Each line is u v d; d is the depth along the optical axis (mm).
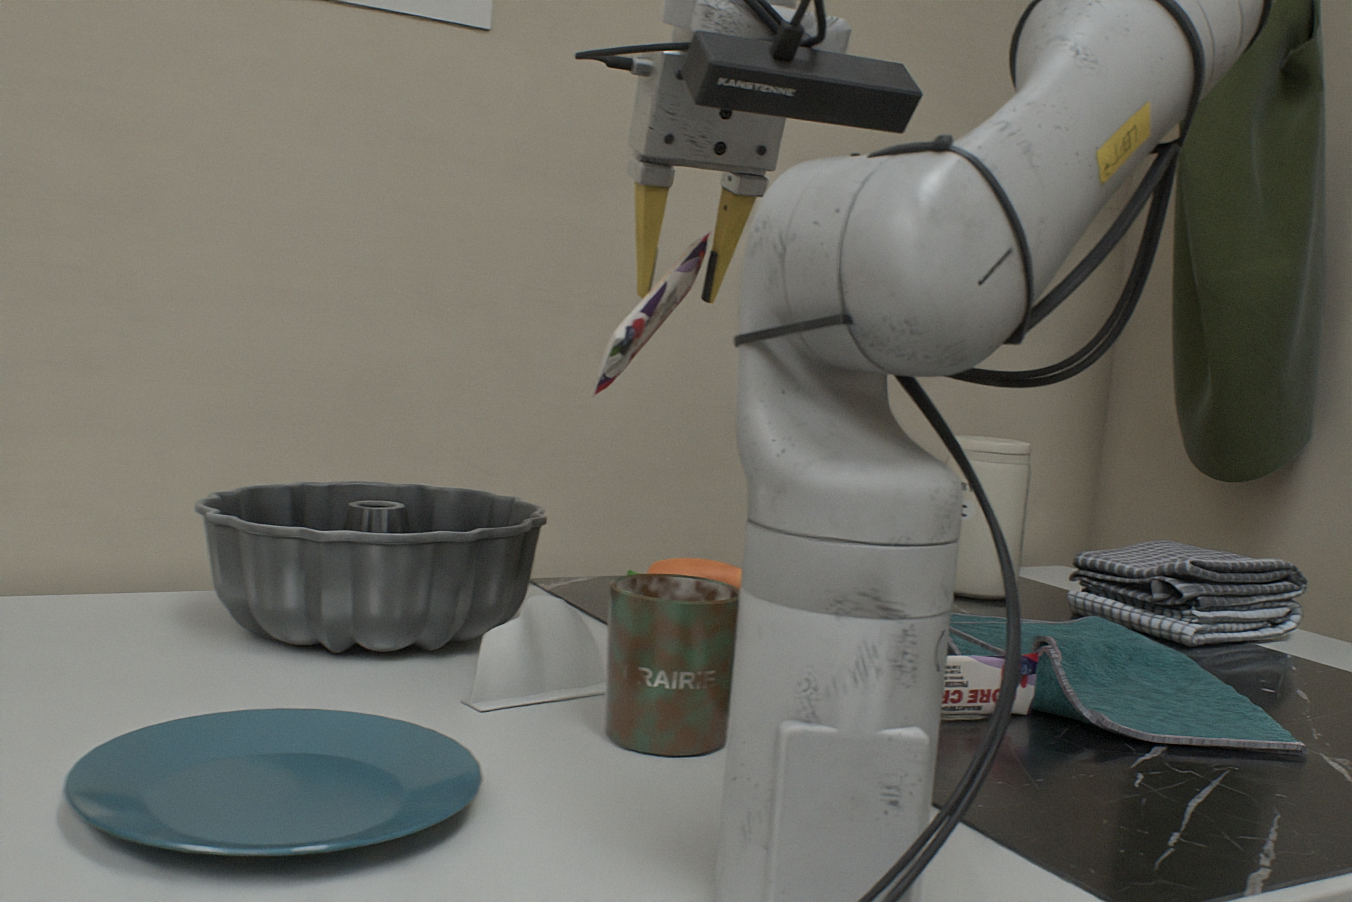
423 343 1173
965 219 487
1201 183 1252
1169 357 1527
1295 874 637
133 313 1052
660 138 739
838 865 522
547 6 1189
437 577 894
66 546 1050
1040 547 1583
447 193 1166
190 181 1060
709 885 581
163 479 1080
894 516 509
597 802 671
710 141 751
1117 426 1594
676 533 1329
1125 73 553
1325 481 1347
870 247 487
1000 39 1452
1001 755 791
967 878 611
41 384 1026
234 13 1060
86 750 686
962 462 578
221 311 1085
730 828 551
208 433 1092
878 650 514
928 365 501
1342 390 1332
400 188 1145
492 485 1224
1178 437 1513
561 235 1225
